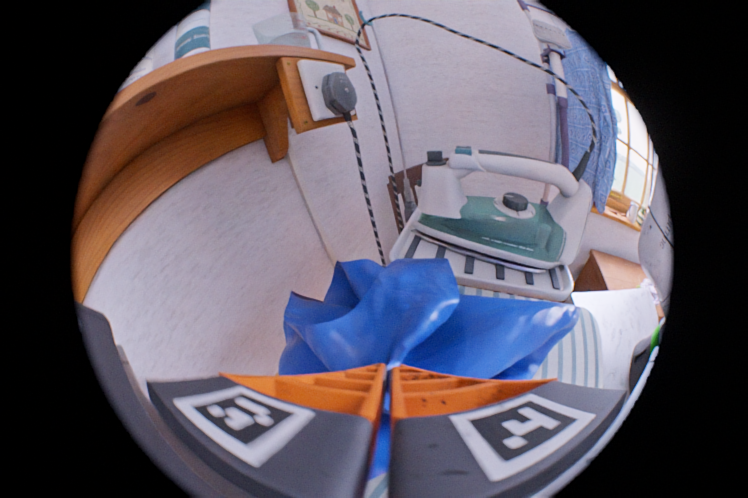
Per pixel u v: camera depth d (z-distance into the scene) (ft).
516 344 0.254
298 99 0.472
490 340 0.278
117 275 0.218
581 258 1.997
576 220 0.430
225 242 0.800
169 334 0.483
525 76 0.992
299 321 0.524
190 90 0.199
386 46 1.541
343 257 1.803
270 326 1.128
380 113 0.849
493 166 0.586
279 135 0.788
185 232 0.581
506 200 0.651
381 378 0.173
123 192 0.195
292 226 1.212
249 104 0.639
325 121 0.613
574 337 0.328
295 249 1.269
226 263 0.819
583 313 0.363
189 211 0.583
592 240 1.669
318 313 0.597
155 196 0.369
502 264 0.720
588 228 1.646
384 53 1.650
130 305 0.281
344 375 0.194
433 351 0.340
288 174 1.090
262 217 0.990
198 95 0.260
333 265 1.646
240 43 0.363
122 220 0.220
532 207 0.630
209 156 0.567
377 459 0.168
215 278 0.763
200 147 0.507
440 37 1.149
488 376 0.236
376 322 0.366
